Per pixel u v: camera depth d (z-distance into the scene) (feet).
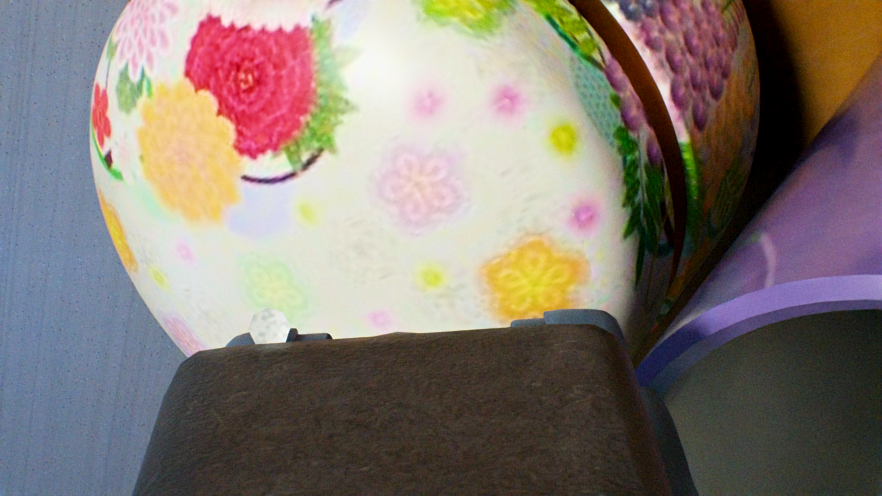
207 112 0.752
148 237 0.808
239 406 0.299
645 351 1.055
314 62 0.723
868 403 0.844
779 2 0.893
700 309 0.623
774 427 0.789
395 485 0.267
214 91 0.748
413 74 0.712
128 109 0.790
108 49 0.808
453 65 0.711
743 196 0.964
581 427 0.282
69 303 6.187
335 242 0.742
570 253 0.730
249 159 0.746
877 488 0.817
